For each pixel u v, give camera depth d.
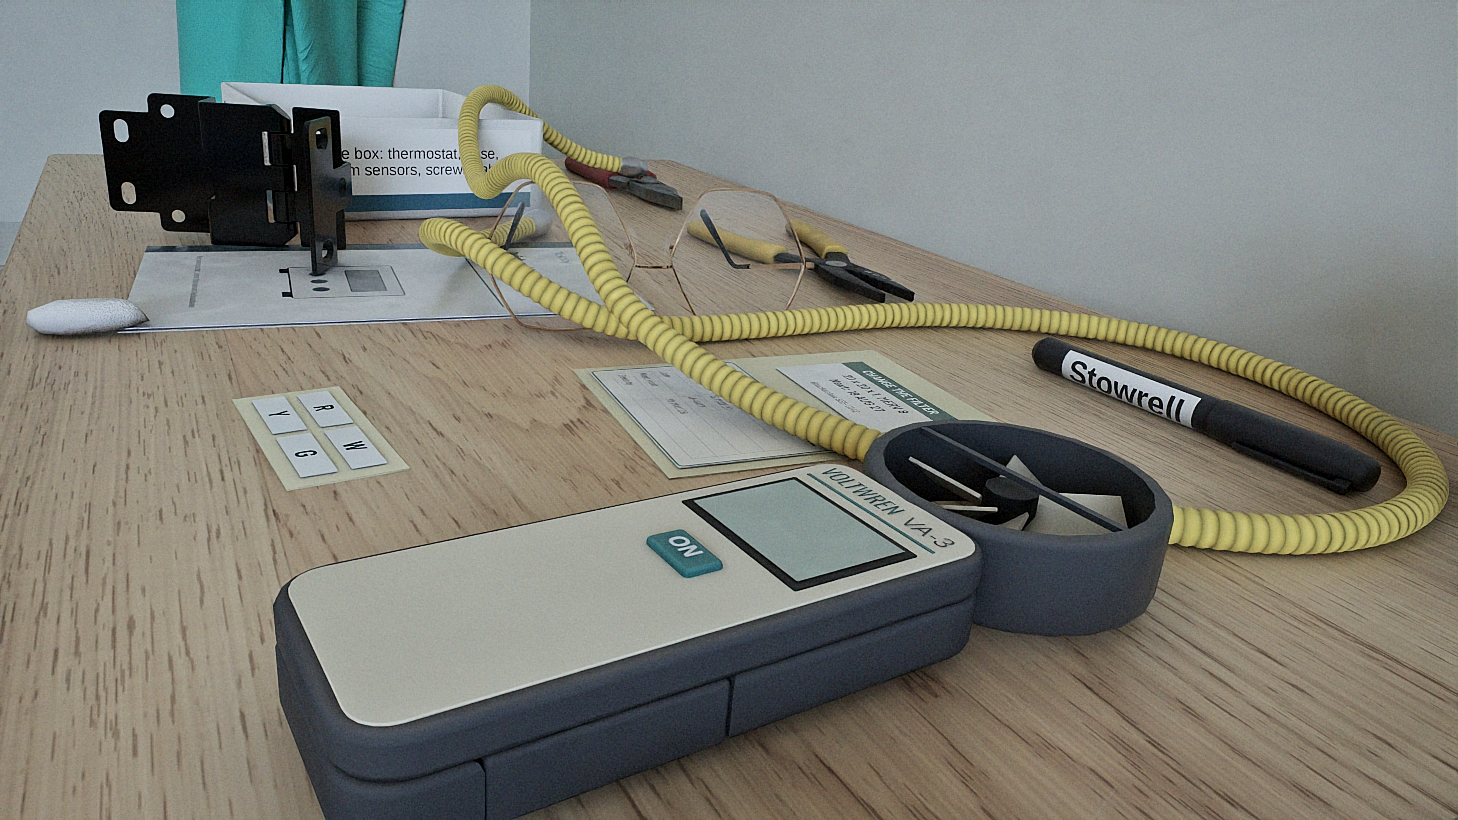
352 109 0.771
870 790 0.188
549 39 1.274
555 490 0.294
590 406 0.357
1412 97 0.417
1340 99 0.442
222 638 0.216
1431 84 0.411
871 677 0.207
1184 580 0.272
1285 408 0.414
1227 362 0.451
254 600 0.230
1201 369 0.457
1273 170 0.472
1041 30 0.584
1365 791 0.198
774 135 0.842
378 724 0.152
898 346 0.454
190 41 1.125
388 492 0.284
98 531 0.253
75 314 0.377
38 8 1.089
